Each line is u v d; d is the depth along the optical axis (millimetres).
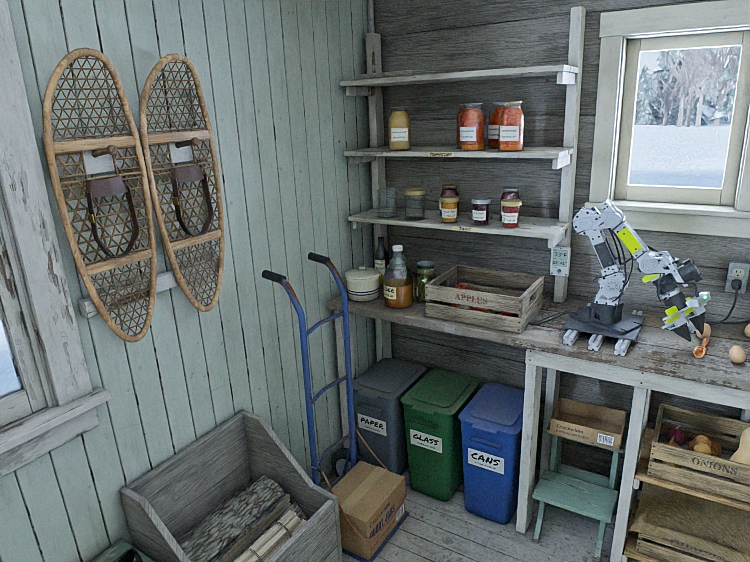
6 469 1246
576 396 2289
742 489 1616
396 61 2301
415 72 1995
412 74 1974
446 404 2183
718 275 1866
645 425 2057
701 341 1724
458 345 2542
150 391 1594
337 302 2235
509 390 2267
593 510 1927
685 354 1642
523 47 2003
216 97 1660
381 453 2403
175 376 1667
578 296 2162
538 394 1955
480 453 2096
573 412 2156
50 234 1266
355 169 2364
